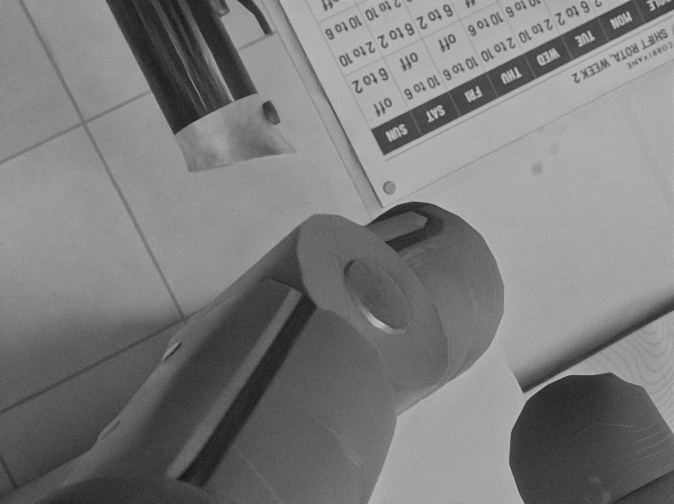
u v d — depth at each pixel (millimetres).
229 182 854
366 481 96
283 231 860
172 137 848
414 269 121
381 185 880
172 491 78
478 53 896
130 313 839
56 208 833
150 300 841
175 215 847
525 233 903
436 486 556
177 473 81
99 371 834
